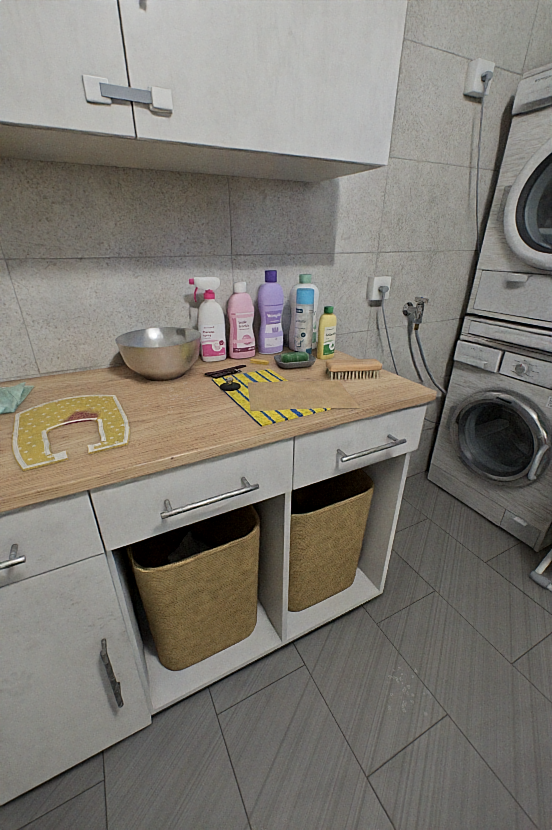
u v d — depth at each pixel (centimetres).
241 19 65.6
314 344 125.6
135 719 90.0
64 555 63.2
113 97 61.2
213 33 64.6
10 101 56.6
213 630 102.1
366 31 75.8
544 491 148.0
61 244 92.2
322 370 106.1
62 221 90.5
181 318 113.3
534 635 125.0
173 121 66.9
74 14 56.1
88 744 85.7
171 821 85.1
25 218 87.1
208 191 102.8
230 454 71.0
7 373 98.0
